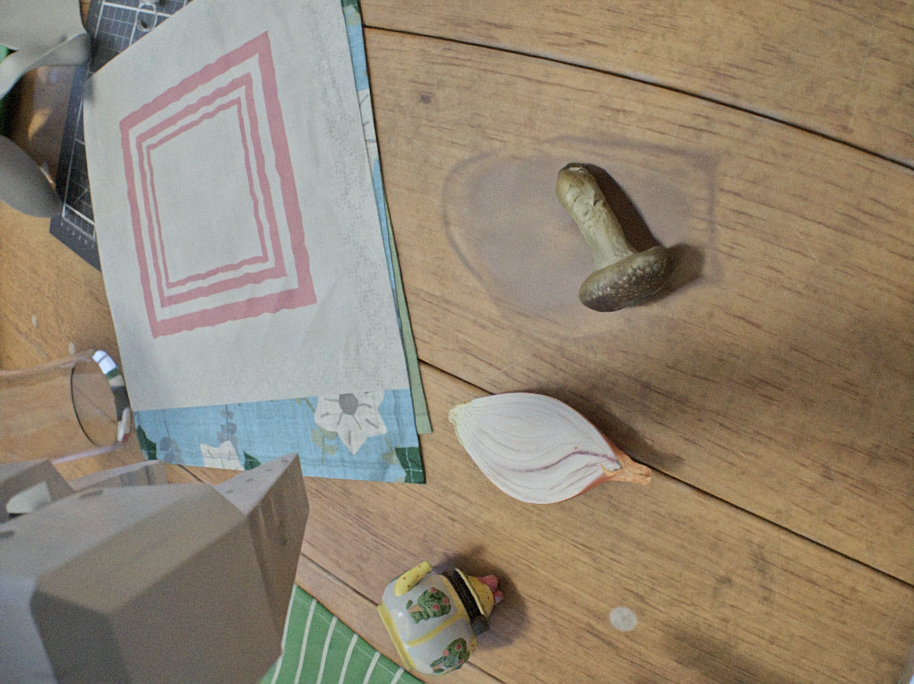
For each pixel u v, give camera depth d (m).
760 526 0.233
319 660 0.372
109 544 0.074
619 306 0.226
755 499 0.233
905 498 0.202
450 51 0.268
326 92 0.300
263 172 0.325
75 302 0.452
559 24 0.242
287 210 0.323
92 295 0.437
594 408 0.261
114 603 0.067
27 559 0.069
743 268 0.223
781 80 0.204
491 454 0.262
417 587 0.276
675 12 0.219
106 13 0.386
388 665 0.342
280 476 0.132
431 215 0.285
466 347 0.287
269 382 0.348
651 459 0.252
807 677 0.228
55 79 0.433
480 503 0.296
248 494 0.115
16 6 0.394
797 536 0.227
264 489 0.118
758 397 0.227
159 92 0.360
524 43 0.251
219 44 0.329
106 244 0.409
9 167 0.385
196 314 0.368
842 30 0.189
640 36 0.227
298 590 0.369
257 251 0.336
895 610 0.207
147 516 0.083
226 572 0.089
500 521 0.292
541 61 0.249
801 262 0.212
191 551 0.083
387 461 0.318
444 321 0.291
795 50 0.200
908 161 0.187
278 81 0.311
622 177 0.241
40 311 0.486
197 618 0.080
